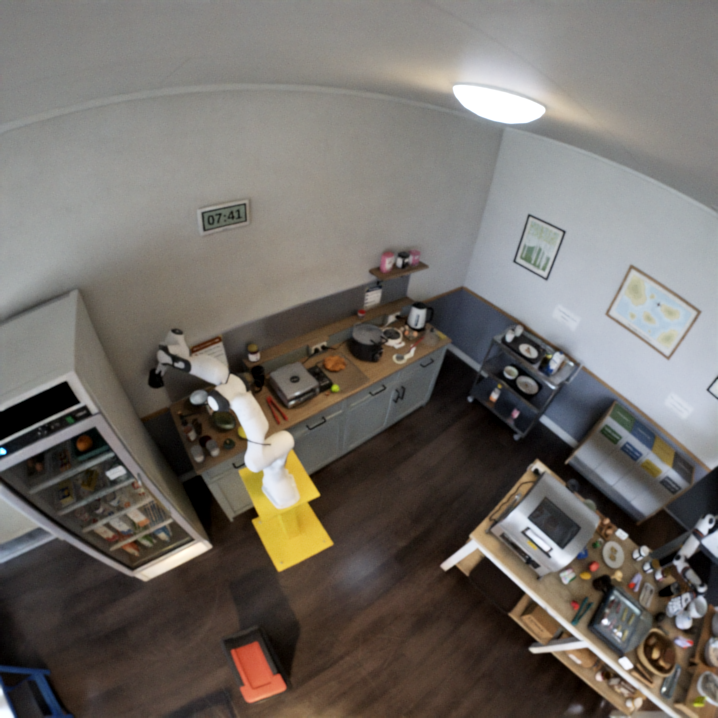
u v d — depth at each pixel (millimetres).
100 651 1209
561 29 195
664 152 579
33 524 1522
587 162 2029
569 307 2701
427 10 241
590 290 2475
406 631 1762
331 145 1640
